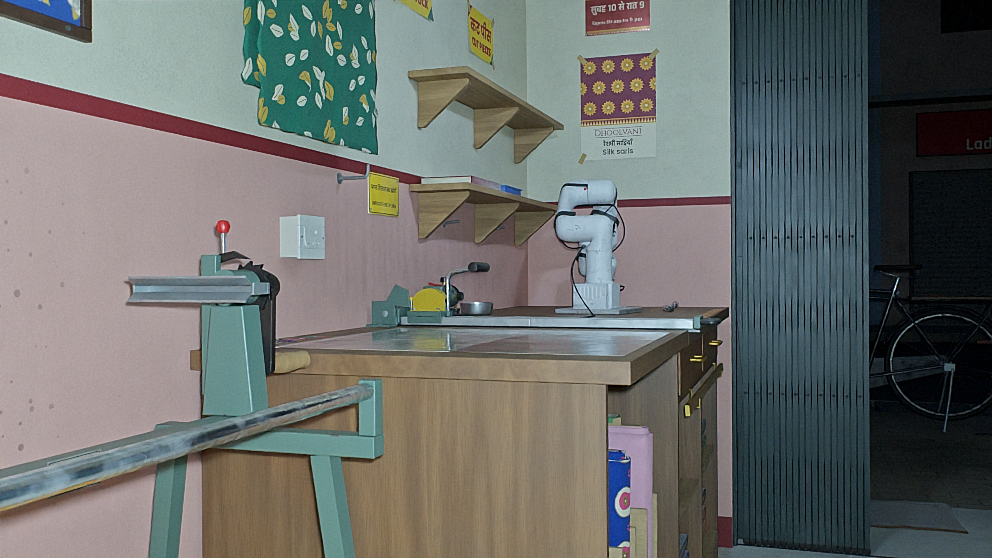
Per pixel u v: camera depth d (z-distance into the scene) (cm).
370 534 141.3
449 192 237.6
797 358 311.0
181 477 125.7
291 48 164.7
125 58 136.3
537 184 337.7
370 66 194.6
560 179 334.8
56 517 123.2
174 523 125.4
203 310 123.2
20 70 117.9
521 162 331.8
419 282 241.7
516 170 325.8
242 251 164.7
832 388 307.4
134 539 137.6
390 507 140.1
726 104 315.2
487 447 134.9
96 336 130.4
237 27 163.7
